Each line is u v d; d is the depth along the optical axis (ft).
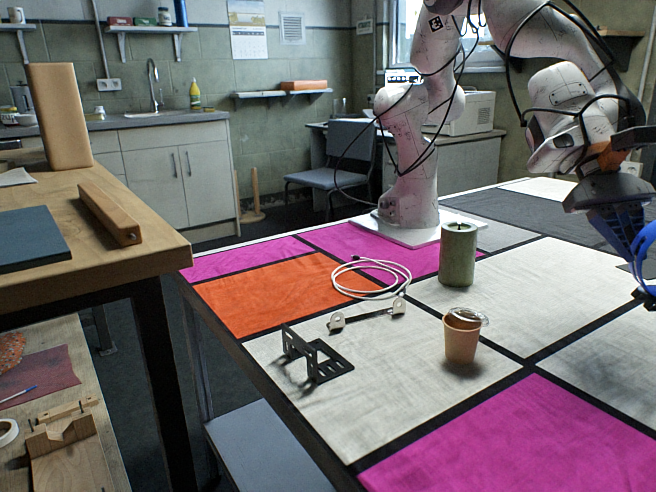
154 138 9.549
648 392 2.108
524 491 1.639
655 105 7.485
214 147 10.308
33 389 4.878
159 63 10.856
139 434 5.115
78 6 9.690
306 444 2.004
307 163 13.876
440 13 3.118
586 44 2.608
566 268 3.411
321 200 13.021
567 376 2.234
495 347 2.483
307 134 13.602
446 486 1.669
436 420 1.983
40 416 4.399
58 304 2.138
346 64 13.688
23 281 1.919
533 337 2.562
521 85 9.374
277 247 4.012
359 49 13.331
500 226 4.348
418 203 4.188
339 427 1.962
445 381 2.228
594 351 2.420
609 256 3.596
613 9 7.695
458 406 2.061
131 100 10.740
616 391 2.121
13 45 9.272
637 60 7.567
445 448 1.836
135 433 5.132
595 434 1.880
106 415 4.469
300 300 3.066
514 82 9.488
